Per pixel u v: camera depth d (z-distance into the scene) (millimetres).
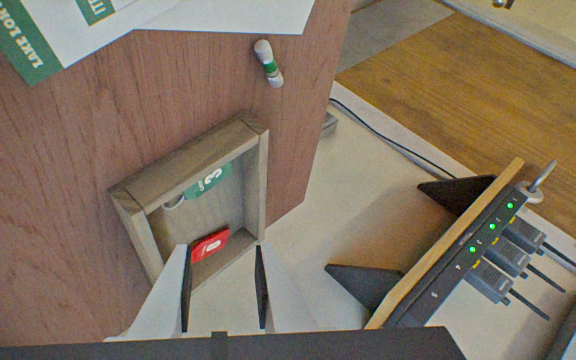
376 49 1606
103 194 332
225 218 489
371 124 1282
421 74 1531
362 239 1016
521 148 1321
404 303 758
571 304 968
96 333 452
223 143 368
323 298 902
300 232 1007
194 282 486
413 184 1159
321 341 106
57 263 342
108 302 432
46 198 294
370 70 1507
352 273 871
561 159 1309
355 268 860
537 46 1764
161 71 298
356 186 1128
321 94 487
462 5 1931
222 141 369
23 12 210
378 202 1100
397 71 1524
